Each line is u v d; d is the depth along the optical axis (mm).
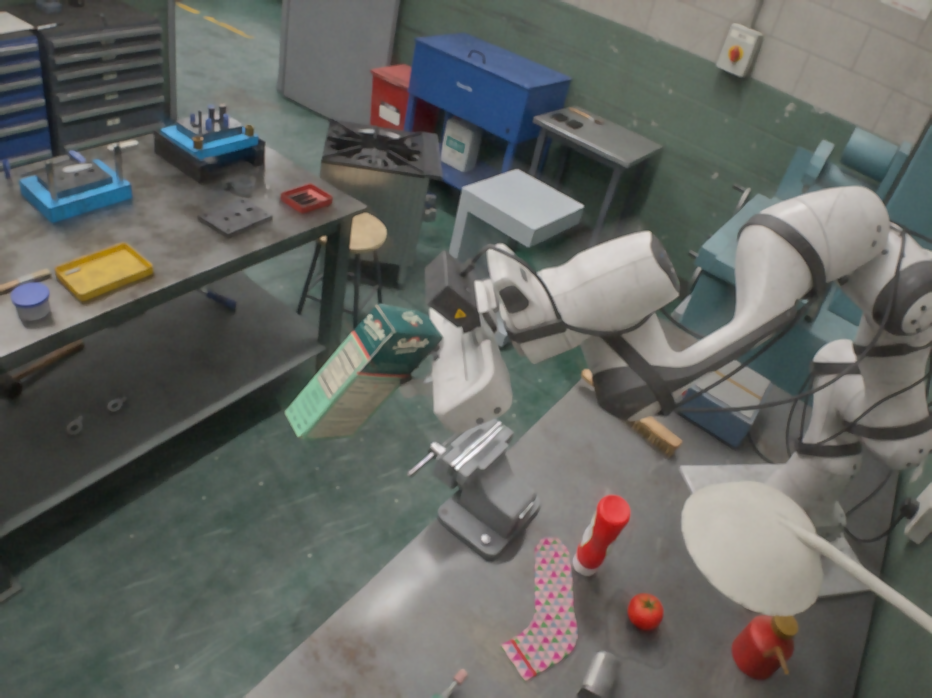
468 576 1050
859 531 1317
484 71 3235
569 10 3370
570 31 3415
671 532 1213
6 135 2706
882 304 774
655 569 1139
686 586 1123
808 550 580
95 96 3006
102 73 2975
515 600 1034
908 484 1434
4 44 2693
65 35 2892
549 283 679
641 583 1110
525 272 686
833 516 1182
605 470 1301
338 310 2310
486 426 1142
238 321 2389
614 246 671
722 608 1102
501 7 3590
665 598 1095
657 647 1019
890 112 2681
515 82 3155
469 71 3286
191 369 2152
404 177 2755
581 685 929
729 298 2261
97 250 1625
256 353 2282
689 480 1310
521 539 1129
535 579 1067
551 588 1060
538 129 3428
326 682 868
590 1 3284
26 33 2629
